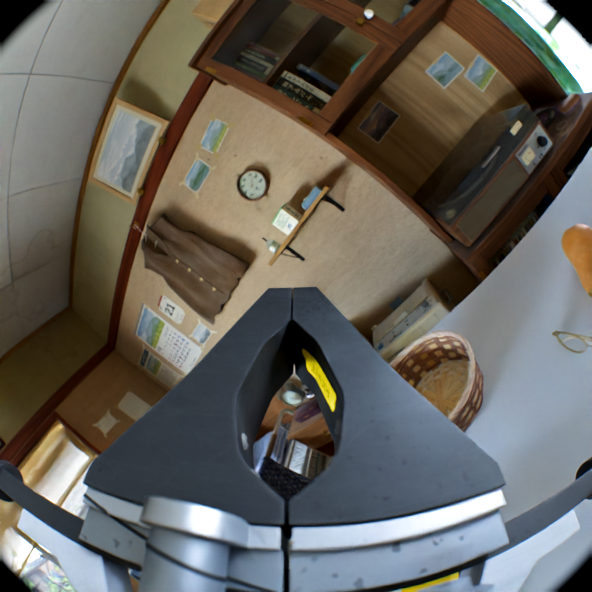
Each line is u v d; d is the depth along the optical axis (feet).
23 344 4.067
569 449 0.495
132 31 2.062
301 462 3.965
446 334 1.343
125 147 3.151
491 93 1.944
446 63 1.931
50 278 4.357
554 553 0.261
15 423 2.945
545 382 0.777
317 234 3.531
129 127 2.961
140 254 4.316
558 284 0.939
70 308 5.622
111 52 2.121
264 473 3.074
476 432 0.979
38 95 1.611
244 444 0.170
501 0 1.066
